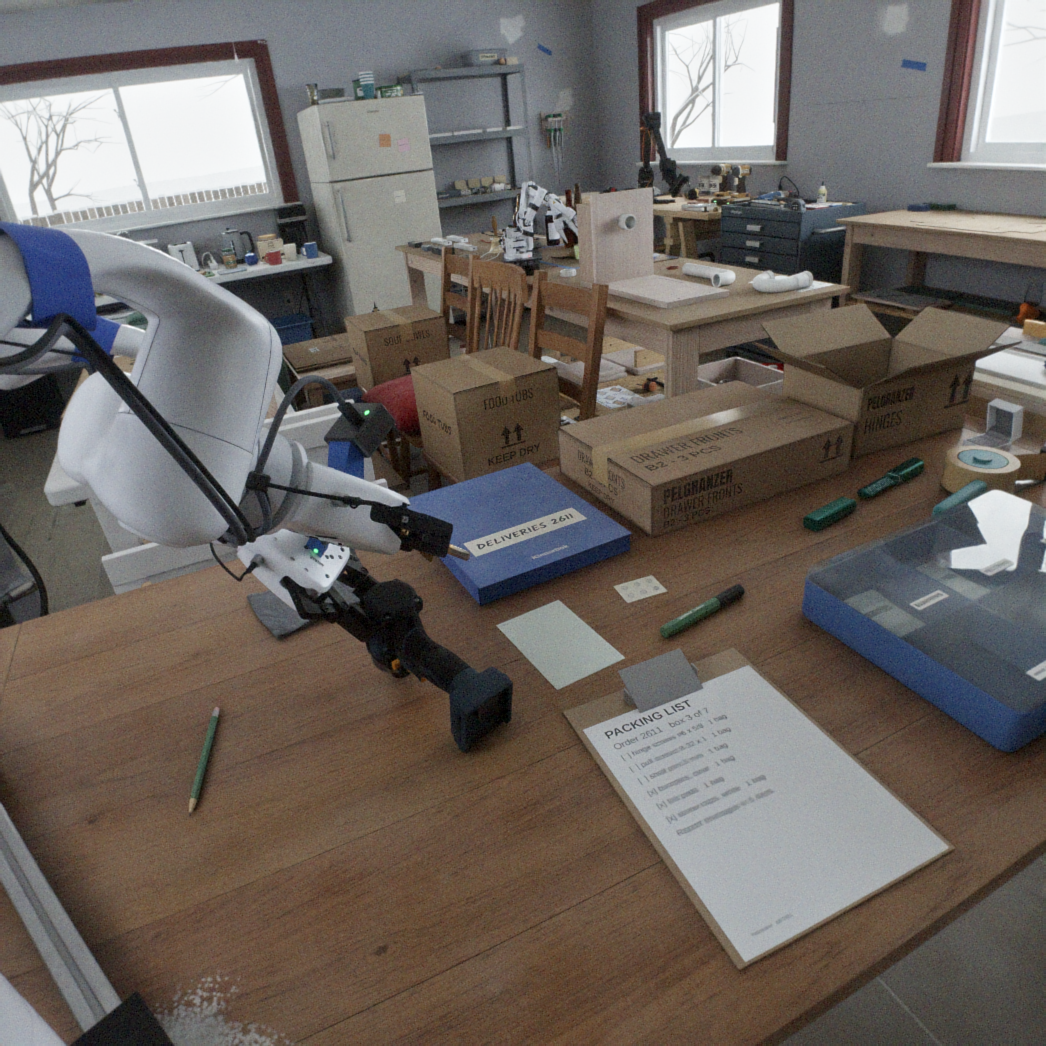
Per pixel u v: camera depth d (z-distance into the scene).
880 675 0.787
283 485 0.492
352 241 4.692
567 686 0.824
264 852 0.659
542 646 0.891
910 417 1.281
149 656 0.947
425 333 2.751
